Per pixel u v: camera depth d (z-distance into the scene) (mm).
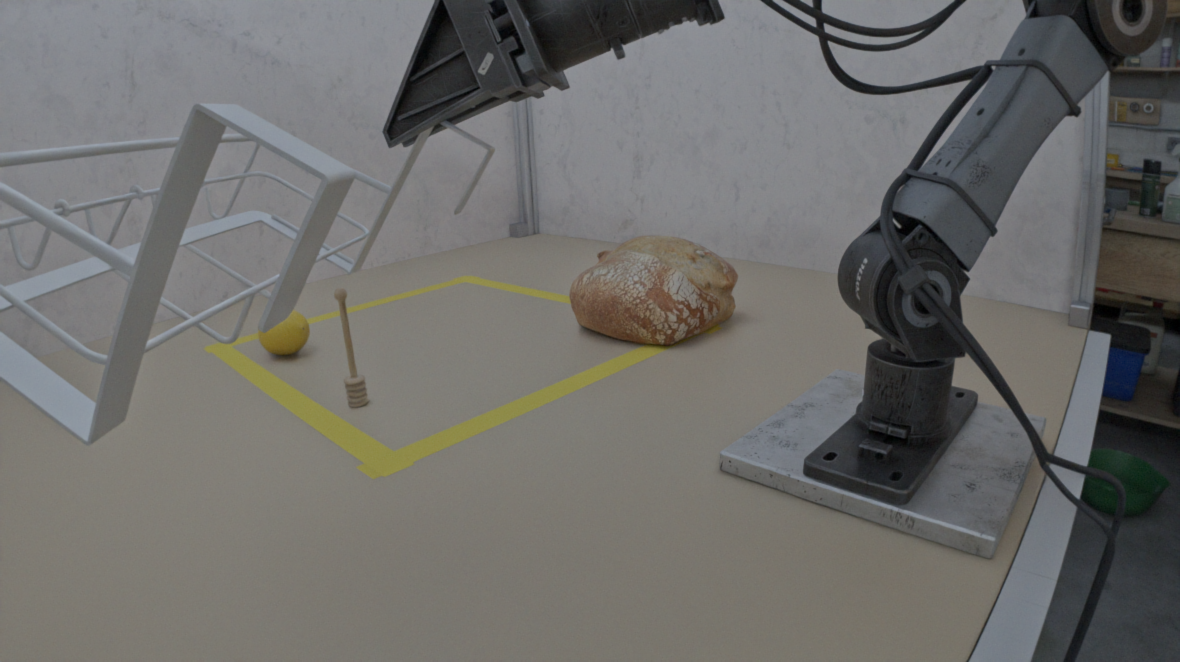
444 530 421
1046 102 376
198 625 325
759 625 323
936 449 427
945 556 355
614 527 417
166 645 306
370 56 1122
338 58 1079
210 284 997
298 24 1012
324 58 1061
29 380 181
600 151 1275
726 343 731
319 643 319
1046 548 349
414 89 389
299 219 1091
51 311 814
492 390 639
